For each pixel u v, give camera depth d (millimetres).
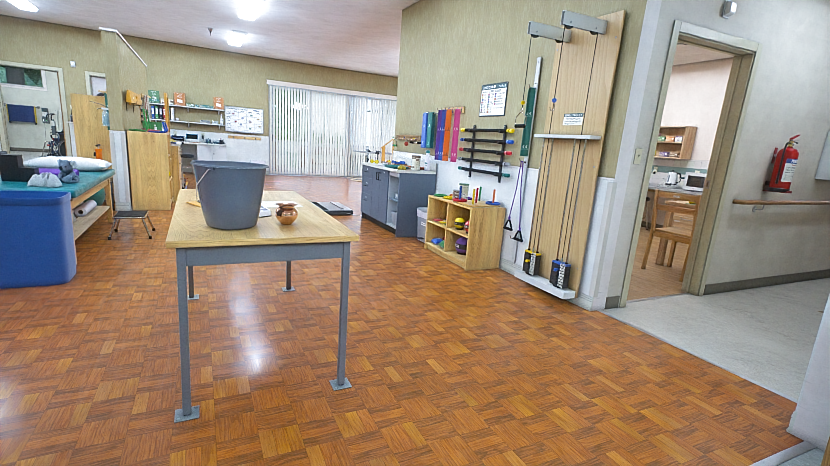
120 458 1569
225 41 9598
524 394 2152
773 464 1801
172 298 3010
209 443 1667
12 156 3509
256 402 1932
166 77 10373
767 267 4394
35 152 12989
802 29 3723
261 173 1857
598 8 3239
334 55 10177
